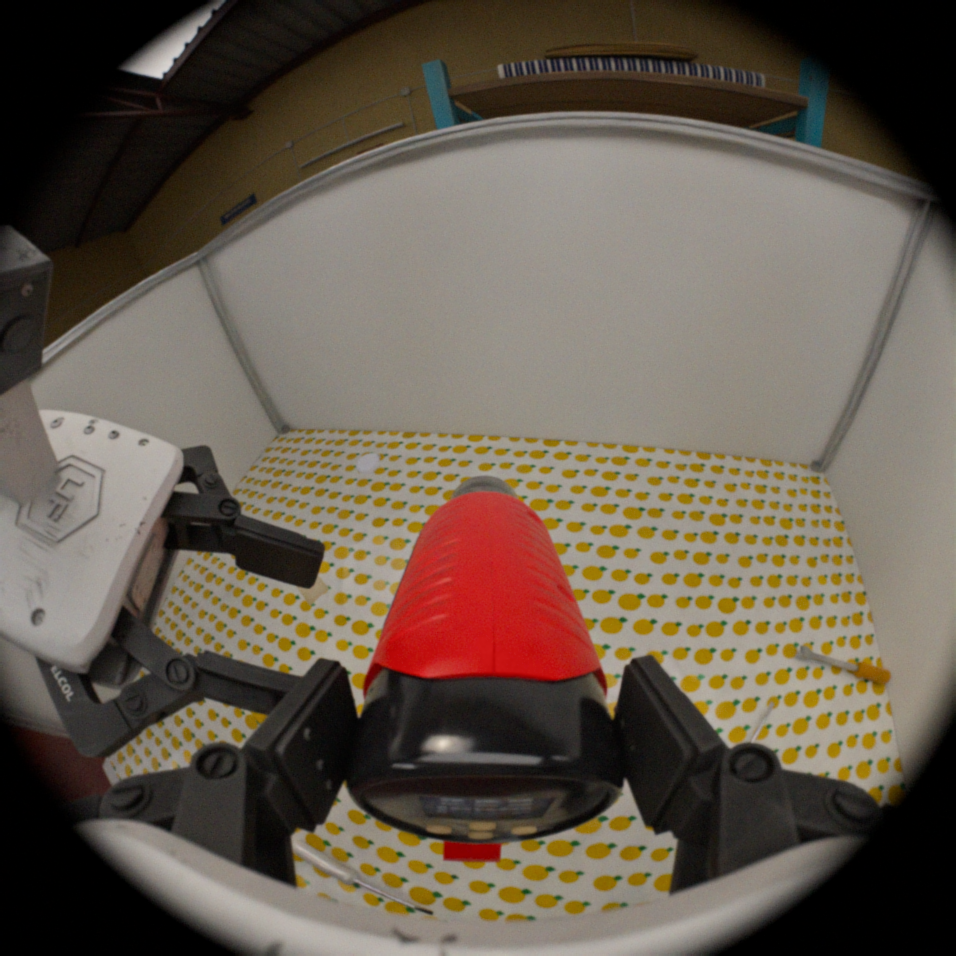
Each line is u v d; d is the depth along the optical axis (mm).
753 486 494
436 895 168
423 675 67
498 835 60
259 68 1151
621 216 343
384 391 694
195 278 515
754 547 417
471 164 339
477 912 149
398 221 425
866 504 315
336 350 644
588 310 464
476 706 58
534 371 570
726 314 383
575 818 56
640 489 546
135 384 437
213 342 620
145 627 65
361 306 556
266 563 127
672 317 424
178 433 566
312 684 63
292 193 385
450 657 71
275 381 757
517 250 426
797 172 180
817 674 244
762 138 167
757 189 228
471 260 454
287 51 1071
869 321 251
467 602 90
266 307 595
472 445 695
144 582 82
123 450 85
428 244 448
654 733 50
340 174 355
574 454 630
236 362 702
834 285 255
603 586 443
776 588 359
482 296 495
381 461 709
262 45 891
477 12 953
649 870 154
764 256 292
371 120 1856
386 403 717
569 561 482
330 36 1059
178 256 3132
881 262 184
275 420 843
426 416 714
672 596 407
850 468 369
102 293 2667
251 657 426
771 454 514
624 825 207
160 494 88
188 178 2178
